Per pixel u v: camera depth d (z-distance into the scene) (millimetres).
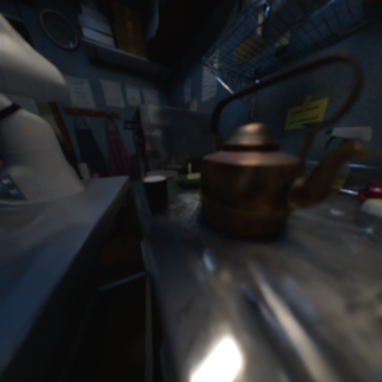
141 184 546
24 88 286
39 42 1078
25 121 282
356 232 235
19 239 195
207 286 147
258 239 220
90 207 296
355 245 205
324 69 457
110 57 1248
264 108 668
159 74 1543
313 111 504
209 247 203
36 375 102
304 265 171
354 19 384
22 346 94
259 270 116
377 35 358
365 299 133
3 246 181
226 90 863
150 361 522
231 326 114
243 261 178
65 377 487
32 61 281
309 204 166
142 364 591
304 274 159
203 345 103
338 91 440
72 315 766
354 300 132
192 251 196
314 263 174
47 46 1106
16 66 262
